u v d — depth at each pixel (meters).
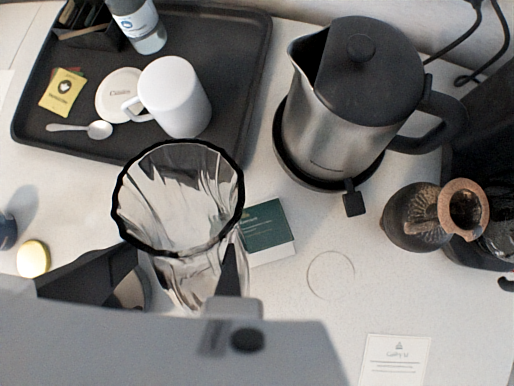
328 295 0.389
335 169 0.340
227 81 0.440
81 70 0.458
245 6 0.440
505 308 0.369
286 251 0.399
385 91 0.230
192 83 0.340
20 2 0.538
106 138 0.435
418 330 0.374
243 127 0.406
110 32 0.415
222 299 0.074
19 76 0.472
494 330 0.365
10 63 0.480
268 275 0.397
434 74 0.435
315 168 0.357
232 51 0.448
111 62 0.457
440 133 0.284
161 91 0.339
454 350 0.365
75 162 0.436
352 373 0.369
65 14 0.413
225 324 0.056
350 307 0.385
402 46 0.238
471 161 0.378
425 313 0.377
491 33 0.364
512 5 0.300
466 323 0.370
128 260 0.147
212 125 0.429
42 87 0.458
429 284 0.384
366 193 0.409
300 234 0.404
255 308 0.070
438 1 0.351
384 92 0.230
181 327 0.054
